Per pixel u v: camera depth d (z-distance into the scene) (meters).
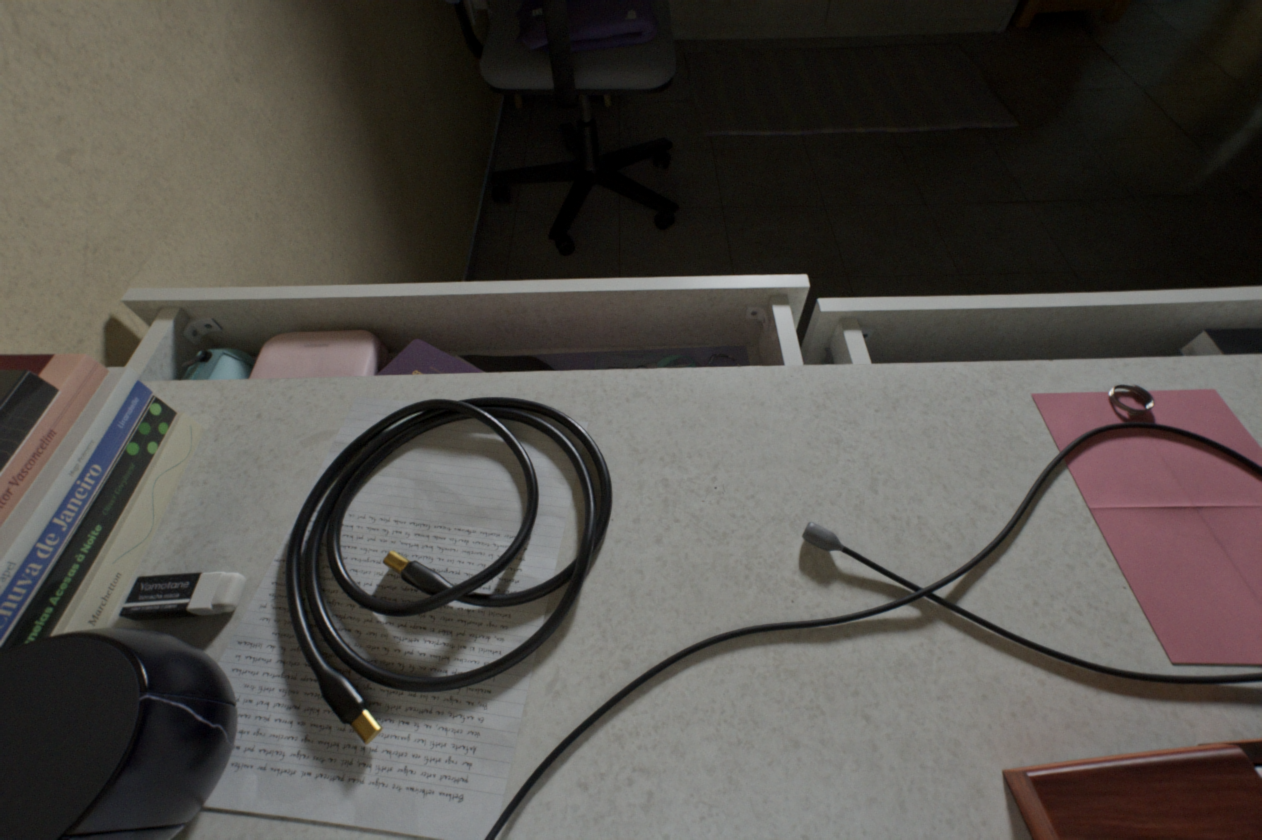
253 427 0.391
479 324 0.528
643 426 0.392
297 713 0.294
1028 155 1.886
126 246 0.514
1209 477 0.370
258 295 0.495
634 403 0.402
